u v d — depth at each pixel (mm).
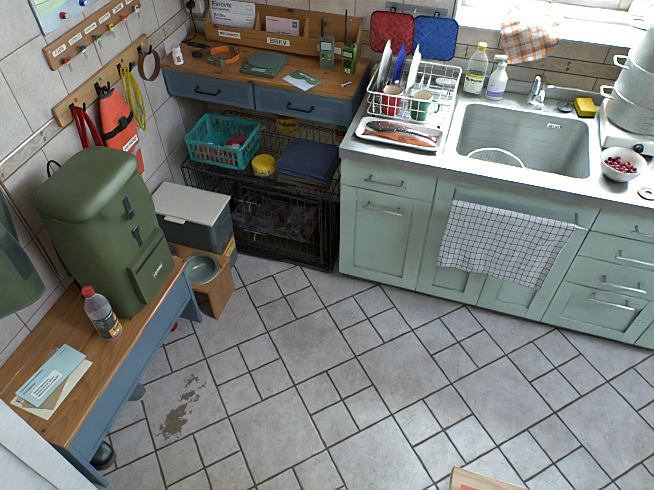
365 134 2010
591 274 2049
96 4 1878
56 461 1370
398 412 2176
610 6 2076
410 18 2106
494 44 2111
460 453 2059
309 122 2695
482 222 1914
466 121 2224
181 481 1992
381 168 1995
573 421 2145
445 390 2242
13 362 1834
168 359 2356
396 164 1927
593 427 2127
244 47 2402
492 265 2061
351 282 2650
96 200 1576
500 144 2265
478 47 2052
